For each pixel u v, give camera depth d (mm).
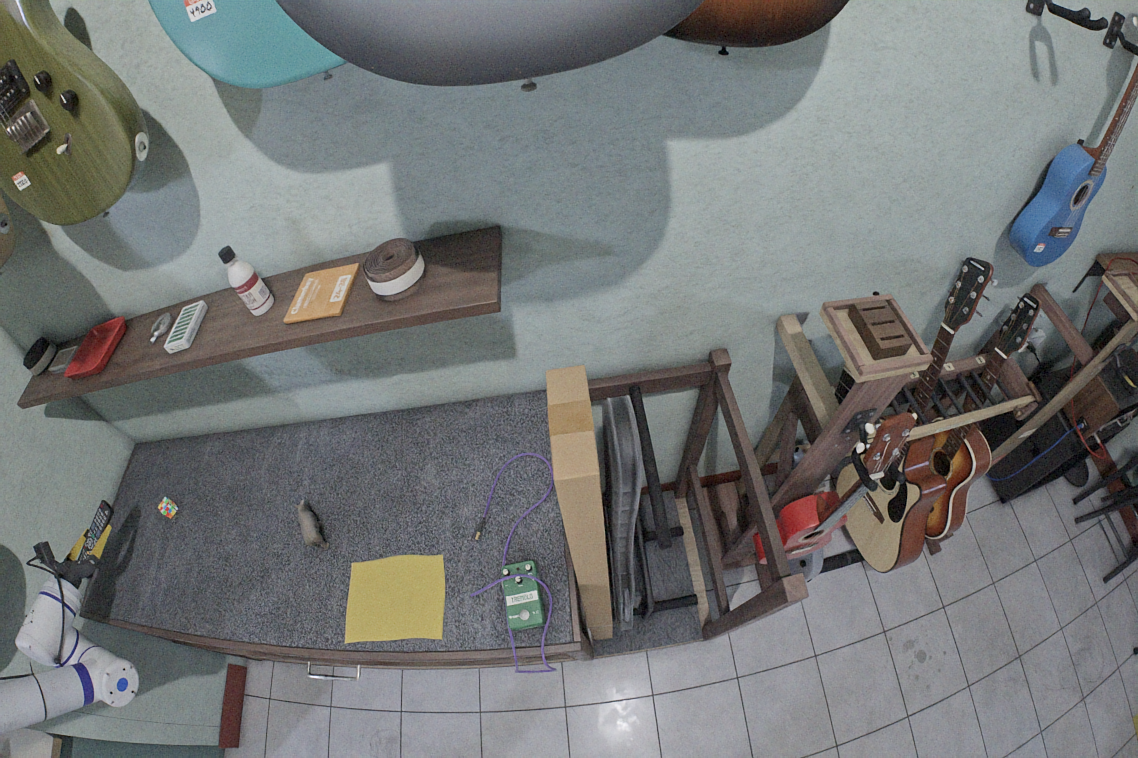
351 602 770
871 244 779
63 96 272
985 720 958
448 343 888
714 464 1507
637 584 1149
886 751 1003
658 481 862
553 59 242
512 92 527
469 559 814
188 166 509
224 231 607
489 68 242
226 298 671
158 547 847
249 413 1002
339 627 741
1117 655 877
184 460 1004
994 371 945
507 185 634
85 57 277
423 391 1004
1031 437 1230
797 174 653
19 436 651
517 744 1189
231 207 578
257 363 863
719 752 1113
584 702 1257
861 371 566
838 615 1305
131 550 840
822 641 1264
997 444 1416
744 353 1019
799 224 733
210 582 795
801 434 1417
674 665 1298
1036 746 833
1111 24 354
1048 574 1176
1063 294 962
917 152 615
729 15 361
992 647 1096
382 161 575
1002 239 777
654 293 840
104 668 516
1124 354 960
